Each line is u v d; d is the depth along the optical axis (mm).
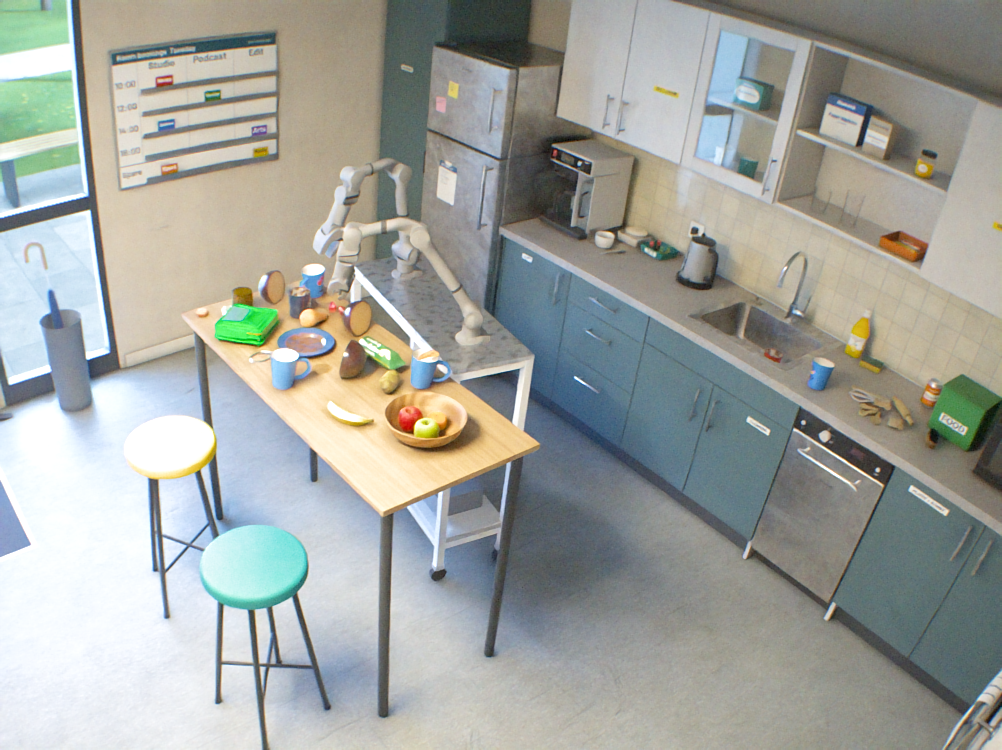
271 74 4115
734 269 3984
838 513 3311
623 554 3782
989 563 2849
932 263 2892
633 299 3732
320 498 3865
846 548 3335
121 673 2976
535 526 3869
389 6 4304
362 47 4404
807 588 3671
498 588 3010
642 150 4133
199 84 3890
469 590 3516
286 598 2455
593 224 4177
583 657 3295
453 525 3484
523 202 4265
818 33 3179
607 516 3975
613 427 4184
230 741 2820
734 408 3560
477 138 4060
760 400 3439
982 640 2965
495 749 2925
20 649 2987
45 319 3972
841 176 3358
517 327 4475
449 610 3418
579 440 4428
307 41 4172
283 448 4123
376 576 3521
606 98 3779
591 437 4434
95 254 4079
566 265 3976
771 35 3023
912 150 3066
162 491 3784
